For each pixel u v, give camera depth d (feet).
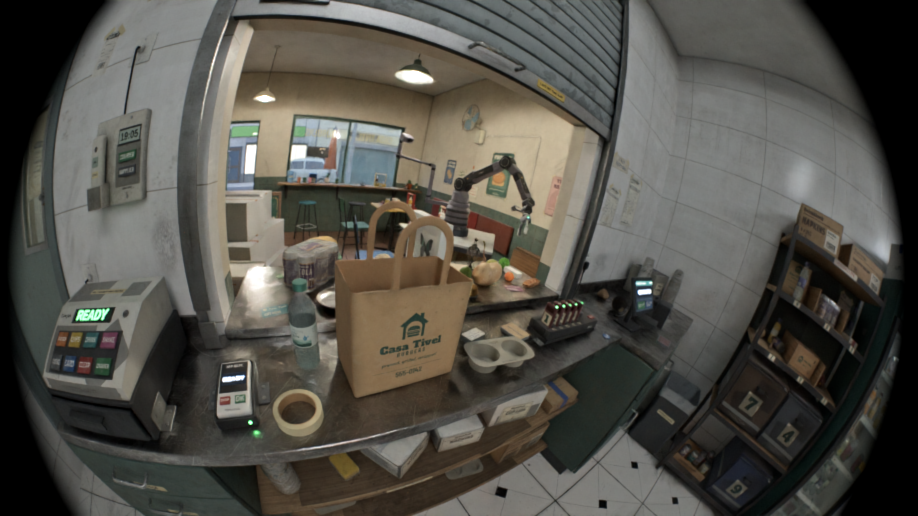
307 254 2.437
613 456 4.279
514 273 4.151
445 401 1.764
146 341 0.825
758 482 1.505
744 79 2.054
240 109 9.107
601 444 3.274
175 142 0.924
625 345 3.140
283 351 1.796
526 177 9.001
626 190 3.951
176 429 0.795
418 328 1.645
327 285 2.734
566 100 2.275
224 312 1.697
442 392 1.842
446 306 1.702
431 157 15.200
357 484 1.995
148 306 0.898
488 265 3.472
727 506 1.912
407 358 1.705
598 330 3.221
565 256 3.760
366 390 1.618
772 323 2.651
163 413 0.797
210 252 1.427
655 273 4.784
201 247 1.367
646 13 2.310
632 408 2.952
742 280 3.398
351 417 1.452
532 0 1.533
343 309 1.503
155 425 0.669
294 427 1.175
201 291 1.323
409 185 16.259
